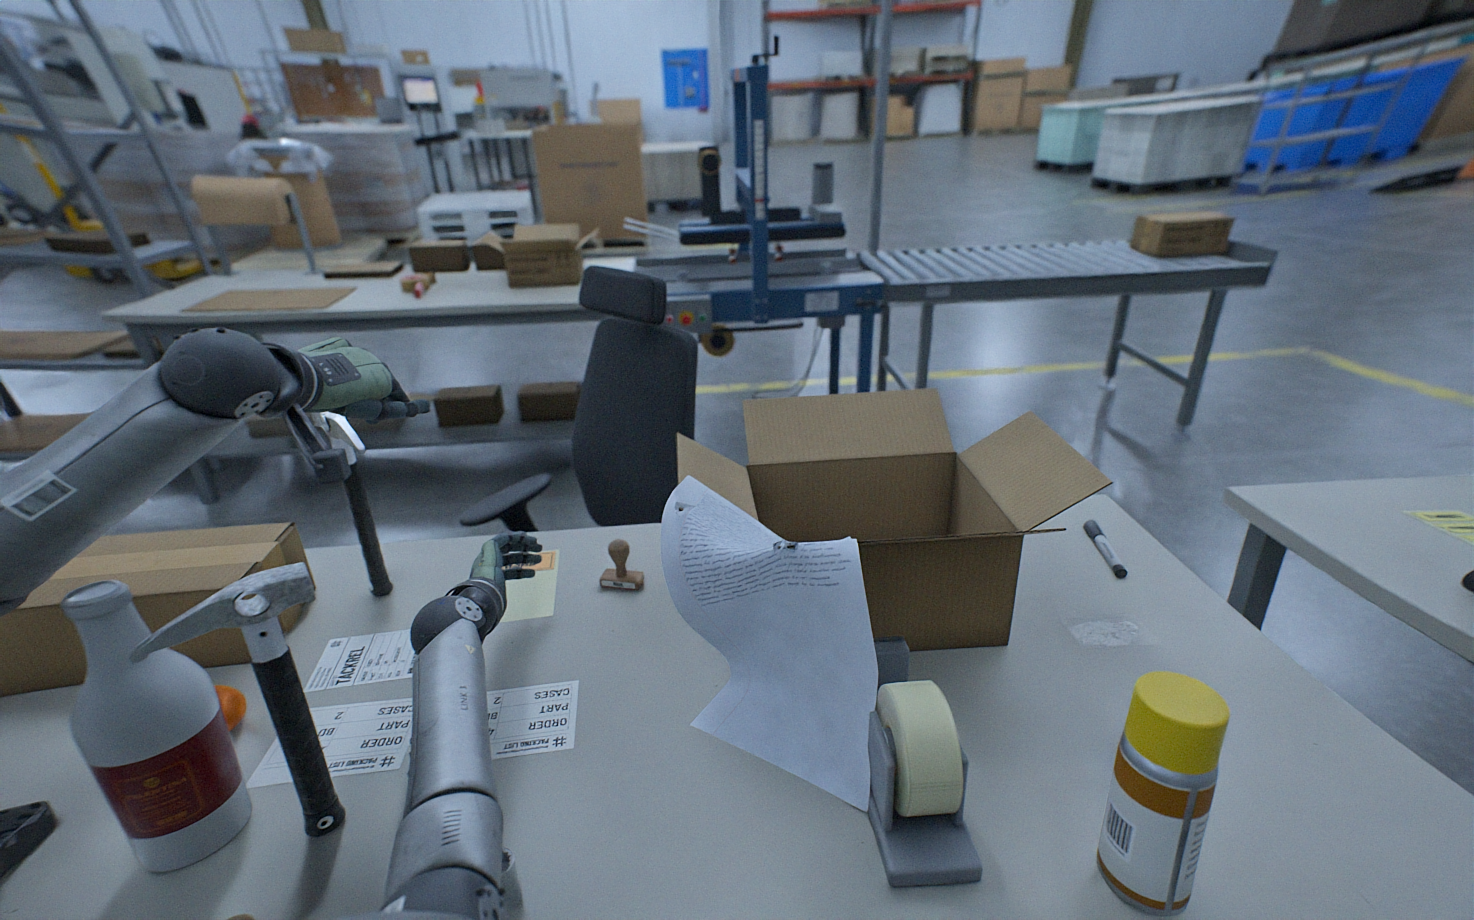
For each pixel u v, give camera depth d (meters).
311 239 7.565
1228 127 9.664
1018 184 11.372
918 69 19.596
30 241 3.380
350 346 0.830
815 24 19.403
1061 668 0.975
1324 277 5.904
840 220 3.247
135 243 3.427
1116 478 3.256
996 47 19.963
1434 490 1.351
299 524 3.130
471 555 1.250
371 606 1.137
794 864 0.745
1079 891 0.720
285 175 7.304
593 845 0.771
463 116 17.579
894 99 19.224
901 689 0.738
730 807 0.803
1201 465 3.338
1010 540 0.942
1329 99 8.866
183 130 7.405
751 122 2.827
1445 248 6.301
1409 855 0.775
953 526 1.183
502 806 0.816
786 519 1.175
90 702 0.706
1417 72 10.054
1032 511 0.964
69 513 0.641
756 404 1.186
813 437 1.157
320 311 2.983
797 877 0.734
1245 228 7.673
